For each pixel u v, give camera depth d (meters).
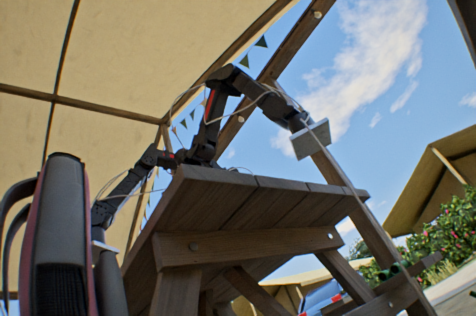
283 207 0.715
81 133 3.179
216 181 0.520
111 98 3.081
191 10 2.092
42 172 0.418
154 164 0.908
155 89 3.047
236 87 0.794
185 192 0.510
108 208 0.720
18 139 2.763
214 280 1.006
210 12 2.140
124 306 0.363
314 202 0.767
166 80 2.923
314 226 0.929
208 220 0.624
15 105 2.610
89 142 3.277
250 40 2.505
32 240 0.329
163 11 2.053
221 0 2.038
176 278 0.560
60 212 0.367
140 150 3.722
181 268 0.568
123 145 3.550
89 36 2.160
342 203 0.860
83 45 2.243
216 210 0.602
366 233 1.262
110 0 1.864
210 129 0.834
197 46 2.504
